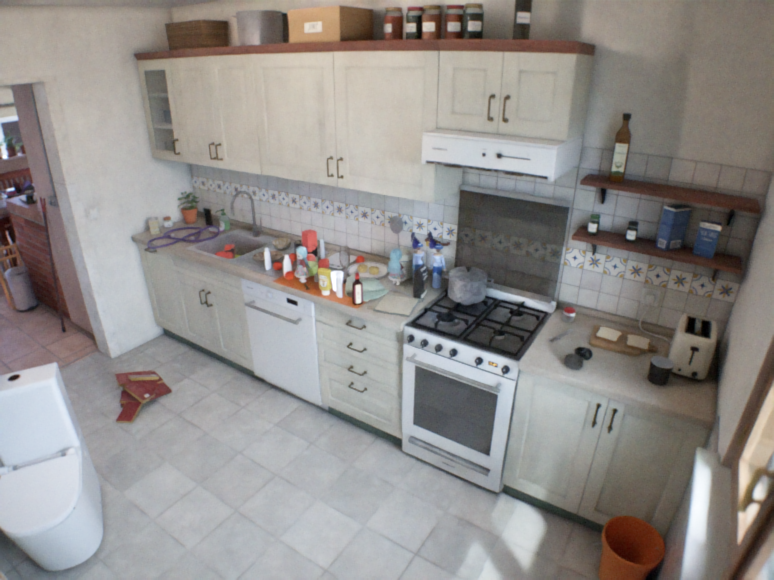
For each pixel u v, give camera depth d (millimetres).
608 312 2437
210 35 2963
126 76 3242
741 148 1875
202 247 3408
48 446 2167
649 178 2111
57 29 2779
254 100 2797
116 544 2213
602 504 2182
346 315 2661
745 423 1357
